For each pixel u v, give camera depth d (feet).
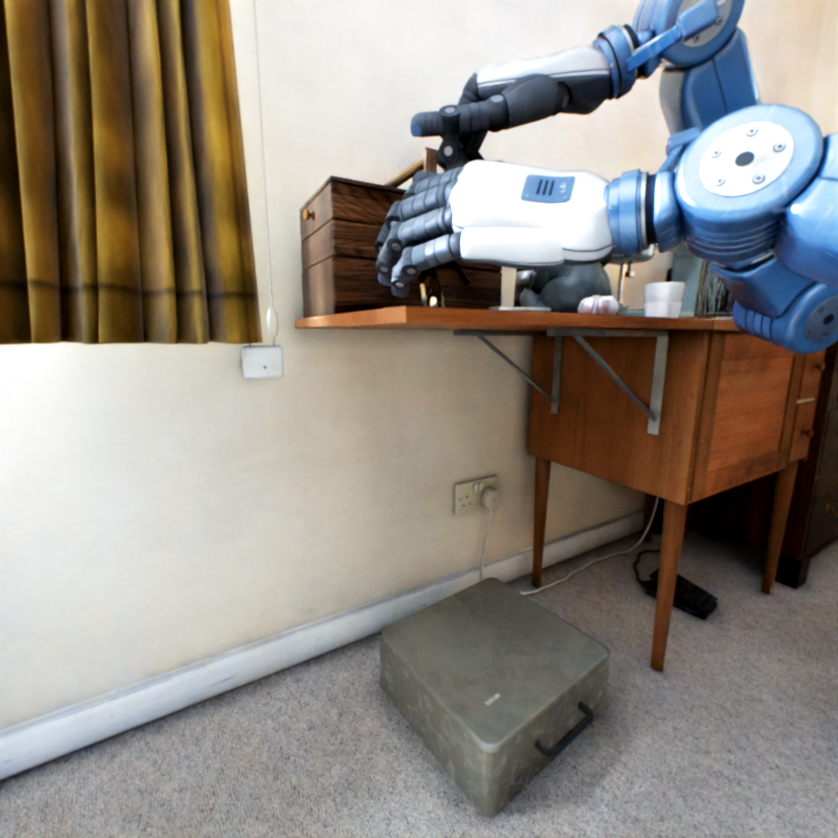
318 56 2.544
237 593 2.804
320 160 2.643
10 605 2.205
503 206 1.138
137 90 1.842
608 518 4.863
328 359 2.871
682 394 2.640
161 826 2.062
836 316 1.912
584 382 3.262
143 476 2.421
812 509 3.913
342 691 2.842
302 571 3.018
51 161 1.701
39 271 1.609
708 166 0.923
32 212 1.563
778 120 0.865
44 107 1.625
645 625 3.500
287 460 2.836
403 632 2.822
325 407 2.914
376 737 2.519
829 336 1.964
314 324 2.296
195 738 2.510
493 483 3.801
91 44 1.564
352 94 2.680
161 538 2.519
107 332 1.738
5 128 1.573
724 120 0.918
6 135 1.579
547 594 3.913
